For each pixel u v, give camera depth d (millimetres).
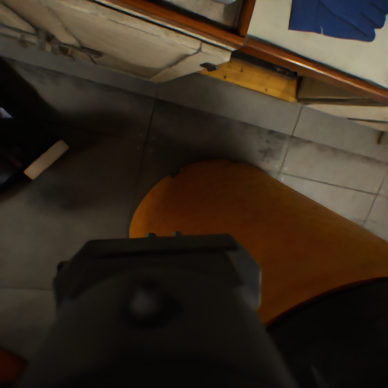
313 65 536
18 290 1387
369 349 383
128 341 60
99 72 1174
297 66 540
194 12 368
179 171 1402
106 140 1268
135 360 55
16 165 1041
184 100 1298
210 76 1207
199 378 52
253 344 70
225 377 54
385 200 1816
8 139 981
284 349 432
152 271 92
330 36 549
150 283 74
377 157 1688
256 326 83
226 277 126
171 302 78
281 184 1108
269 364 66
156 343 59
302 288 532
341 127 1557
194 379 51
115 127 1260
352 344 395
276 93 1294
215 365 56
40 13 421
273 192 943
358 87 577
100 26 426
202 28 354
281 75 1273
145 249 154
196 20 350
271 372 63
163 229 974
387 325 408
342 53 566
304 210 798
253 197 899
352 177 1688
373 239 670
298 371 392
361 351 383
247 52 537
